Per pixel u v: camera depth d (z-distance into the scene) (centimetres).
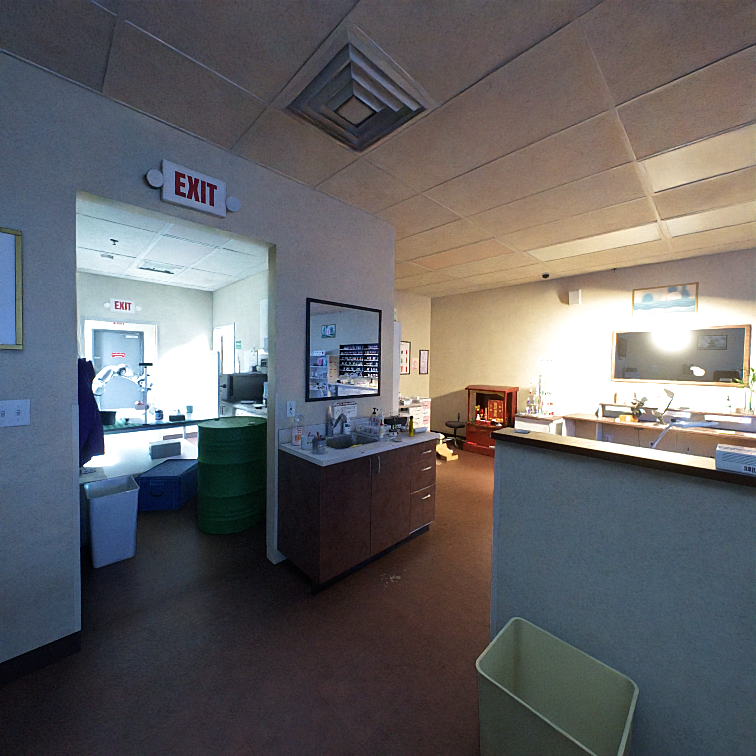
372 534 231.5
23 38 135.5
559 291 497.6
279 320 234.4
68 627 162.2
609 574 106.9
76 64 147.4
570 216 290.5
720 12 121.4
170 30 131.6
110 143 167.5
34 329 151.1
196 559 242.1
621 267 439.6
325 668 157.8
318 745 126.2
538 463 122.2
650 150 200.1
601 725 103.7
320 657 163.6
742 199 256.8
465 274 485.7
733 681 87.6
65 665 157.3
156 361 575.8
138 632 176.9
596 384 464.9
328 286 262.6
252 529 286.2
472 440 554.4
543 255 395.5
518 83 153.8
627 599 103.6
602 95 159.9
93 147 163.1
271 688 147.8
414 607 198.0
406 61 143.4
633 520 102.4
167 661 160.2
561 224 307.5
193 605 196.9
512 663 120.8
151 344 845.9
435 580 222.8
